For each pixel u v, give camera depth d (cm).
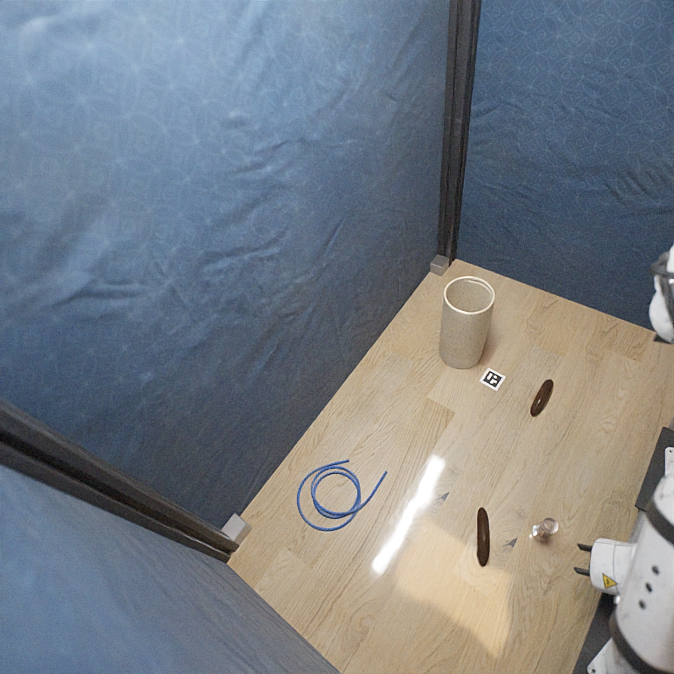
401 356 101.5
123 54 34.3
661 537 38.6
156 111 38.5
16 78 29.6
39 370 39.9
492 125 83.4
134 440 53.6
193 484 68.1
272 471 89.3
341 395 98.2
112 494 50.2
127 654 24.8
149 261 44.6
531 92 74.7
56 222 35.7
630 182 75.2
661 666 39.1
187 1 36.5
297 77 50.0
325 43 51.2
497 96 78.8
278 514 85.0
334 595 75.1
